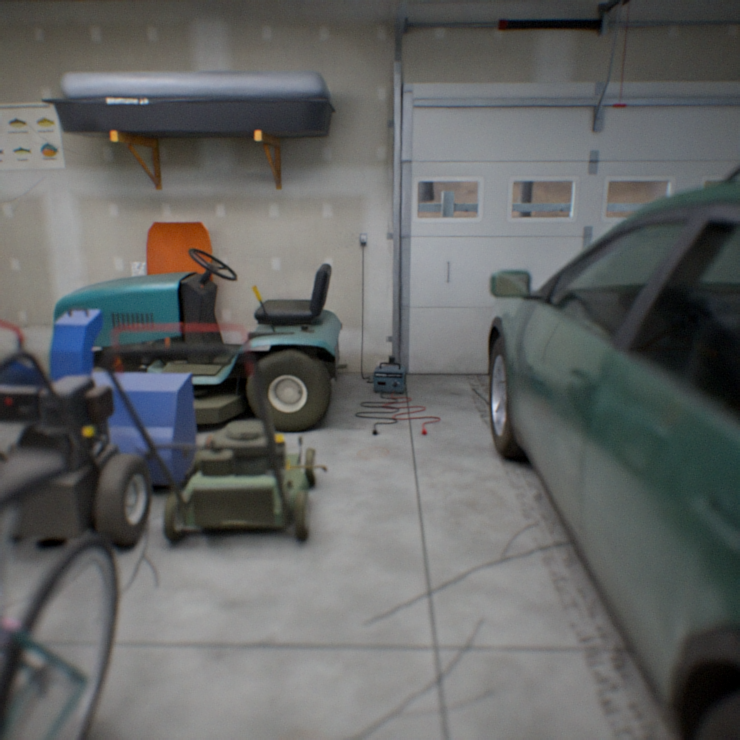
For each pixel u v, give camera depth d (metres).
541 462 2.734
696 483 1.404
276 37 4.758
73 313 3.119
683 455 1.477
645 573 1.604
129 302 4.125
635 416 1.748
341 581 2.581
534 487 3.367
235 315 5.298
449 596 2.486
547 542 2.855
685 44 4.714
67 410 2.614
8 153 5.007
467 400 4.705
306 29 4.740
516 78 4.796
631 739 1.846
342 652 2.192
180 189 5.050
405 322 5.229
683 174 4.895
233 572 2.642
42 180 5.054
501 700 1.988
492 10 4.683
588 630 2.296
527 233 5.031
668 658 1.496
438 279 5.136
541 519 3.049
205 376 4.100
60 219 5.128
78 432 2.501
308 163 4.981
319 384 3.991
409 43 4.750
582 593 2.502
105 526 2.672
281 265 5.186
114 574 1.864
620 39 4.714
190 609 2.414
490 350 4.013
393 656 2.173
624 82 4.742
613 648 2.207
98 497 2.665
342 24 4.727
